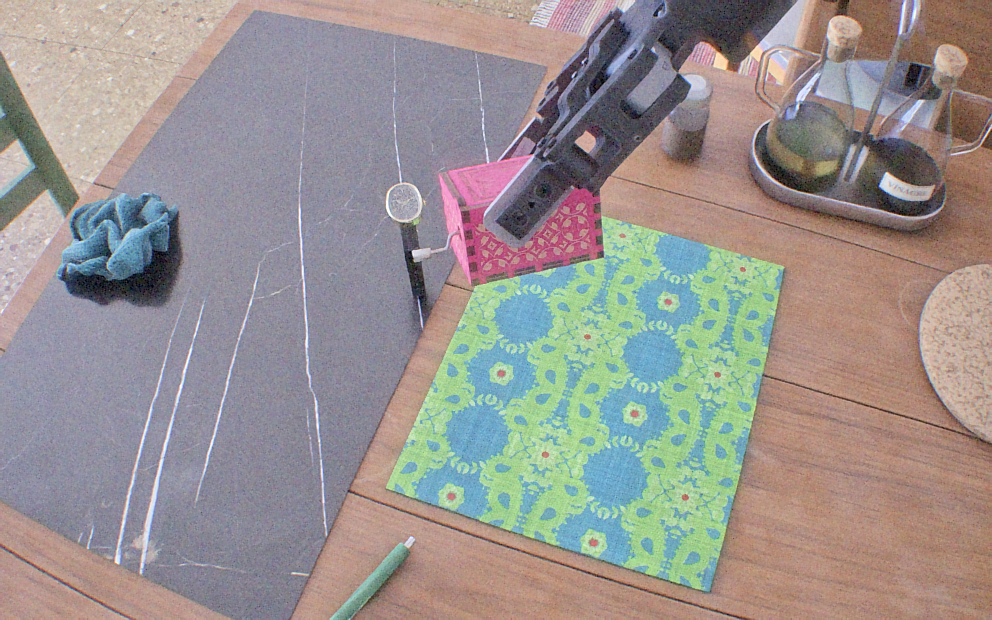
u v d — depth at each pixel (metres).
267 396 0.638
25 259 1.664
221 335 0.668
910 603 0.536
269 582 0.560
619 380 0.637
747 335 0.655
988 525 0.562
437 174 0.753
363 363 0.651
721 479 0.592
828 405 0.623
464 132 0.780
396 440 0.618
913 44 0.738
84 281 0.701
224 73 0.838
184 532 0.579
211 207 0.740
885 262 0.693
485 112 0.793
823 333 0.657
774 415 0.620
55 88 1.958
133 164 0.774
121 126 1.865
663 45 0.334
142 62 1.988
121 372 0.651
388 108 0.800
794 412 0.621
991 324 0.643
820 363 0.642
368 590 0.546
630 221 0.721
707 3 0.324
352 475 0.602
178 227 0.729
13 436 0.620
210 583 0.559
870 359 0.643
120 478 0.602
